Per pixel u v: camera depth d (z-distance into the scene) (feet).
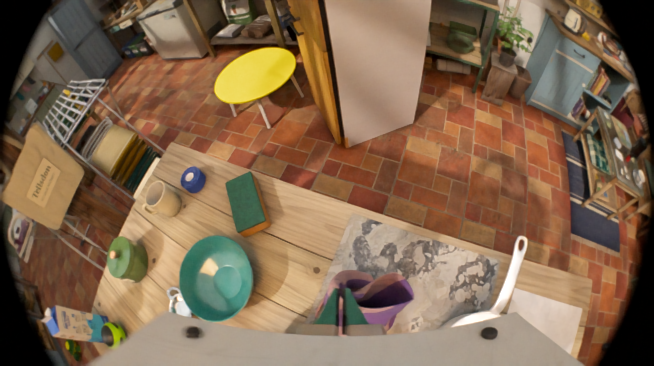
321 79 4.064
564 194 3.969
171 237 2.103
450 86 5.789
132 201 5.554
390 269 1.736
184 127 6.457
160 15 6.366
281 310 1.704
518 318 0.207
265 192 2.182
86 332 1.308
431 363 0.173
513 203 4.169
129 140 4.766
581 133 4.073
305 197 2.106
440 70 6.074
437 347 0.196
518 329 0.186
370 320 0.594
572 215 3.692
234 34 7.141
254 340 0.220
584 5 2.336
